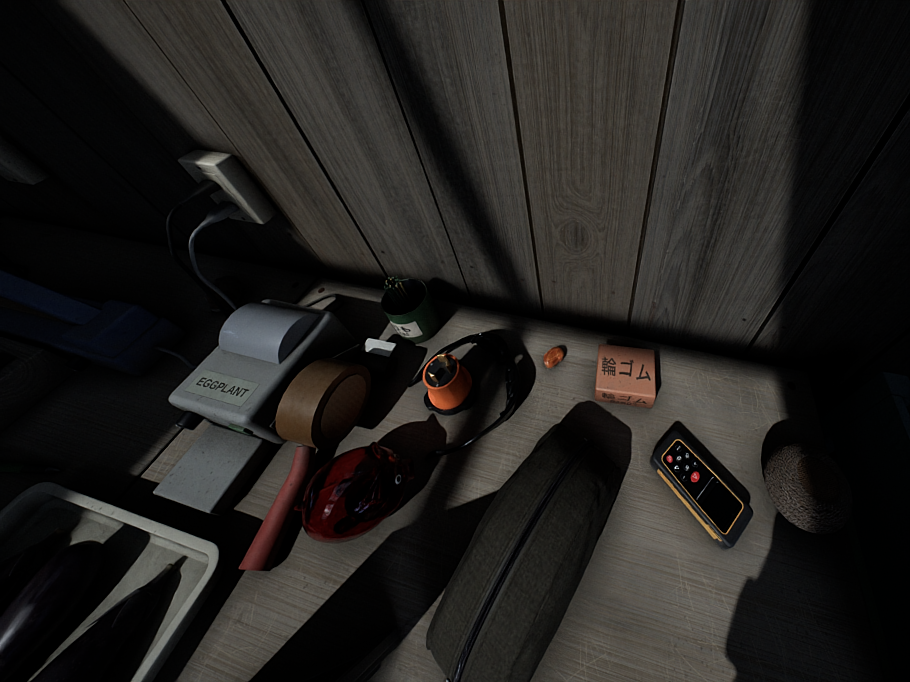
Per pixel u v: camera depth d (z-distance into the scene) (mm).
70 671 334
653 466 472
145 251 785
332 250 664
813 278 446
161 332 594
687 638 371
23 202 835
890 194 351
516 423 521
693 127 350
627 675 355
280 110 458
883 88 292
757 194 384
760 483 464
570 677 355
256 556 402
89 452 506
